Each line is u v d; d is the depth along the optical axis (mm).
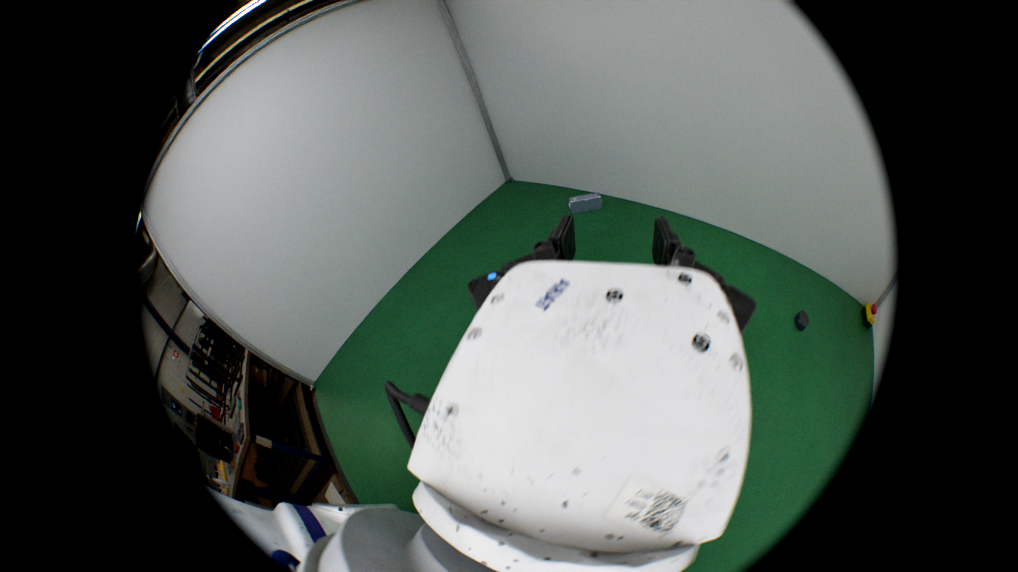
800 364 188
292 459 740
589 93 524
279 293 432
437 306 655
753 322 327
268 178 324
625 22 287
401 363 550
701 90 309
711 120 347
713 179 454
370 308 728
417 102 599
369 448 382
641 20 259
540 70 544
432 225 843
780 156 242
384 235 699
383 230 690
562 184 885
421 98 602
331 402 496
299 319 503
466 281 690
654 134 497
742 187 393
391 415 446
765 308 327
